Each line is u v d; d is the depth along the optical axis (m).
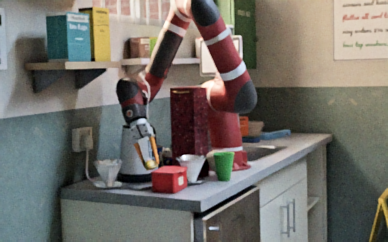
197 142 2.299
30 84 2.065
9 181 1.979
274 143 3.248
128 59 2.538
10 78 1.978
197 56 3.174
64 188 2.199
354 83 3.532
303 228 3.184
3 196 1.955
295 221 3.047
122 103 2.186
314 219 3.650
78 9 2.165
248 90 2.256
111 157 2.518
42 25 2.117
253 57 3.614
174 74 3.018
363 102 3.518
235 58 2.201
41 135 2.119
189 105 2.289
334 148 3.622
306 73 3.661
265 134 3.383
